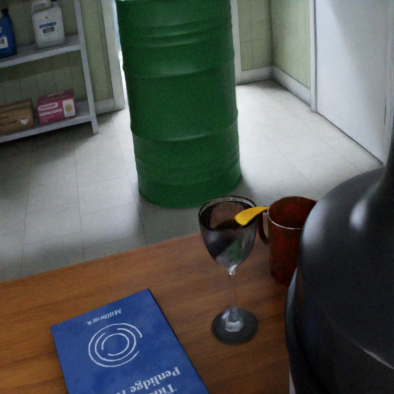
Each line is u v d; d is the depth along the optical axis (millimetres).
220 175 2516
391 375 278
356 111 2860
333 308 322
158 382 567
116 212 2563
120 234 2386
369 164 2687
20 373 627
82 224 2502
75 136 3521
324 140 3004
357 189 426
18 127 3392
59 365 635
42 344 670
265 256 785
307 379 347
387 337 289
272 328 652
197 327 670
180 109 2329
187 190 2491
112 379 577
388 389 283
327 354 328
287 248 689
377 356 285
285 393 560
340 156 2805
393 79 2420
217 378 592
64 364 603
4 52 3252
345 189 434
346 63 2869
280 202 743
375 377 289
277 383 574
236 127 2575
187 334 661
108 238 2368
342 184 450
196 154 2423
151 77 2289
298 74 3624
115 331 646
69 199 2740
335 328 314
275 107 3547
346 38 2811
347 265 343
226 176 2552
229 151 2524
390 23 2331
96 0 3541
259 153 2949
